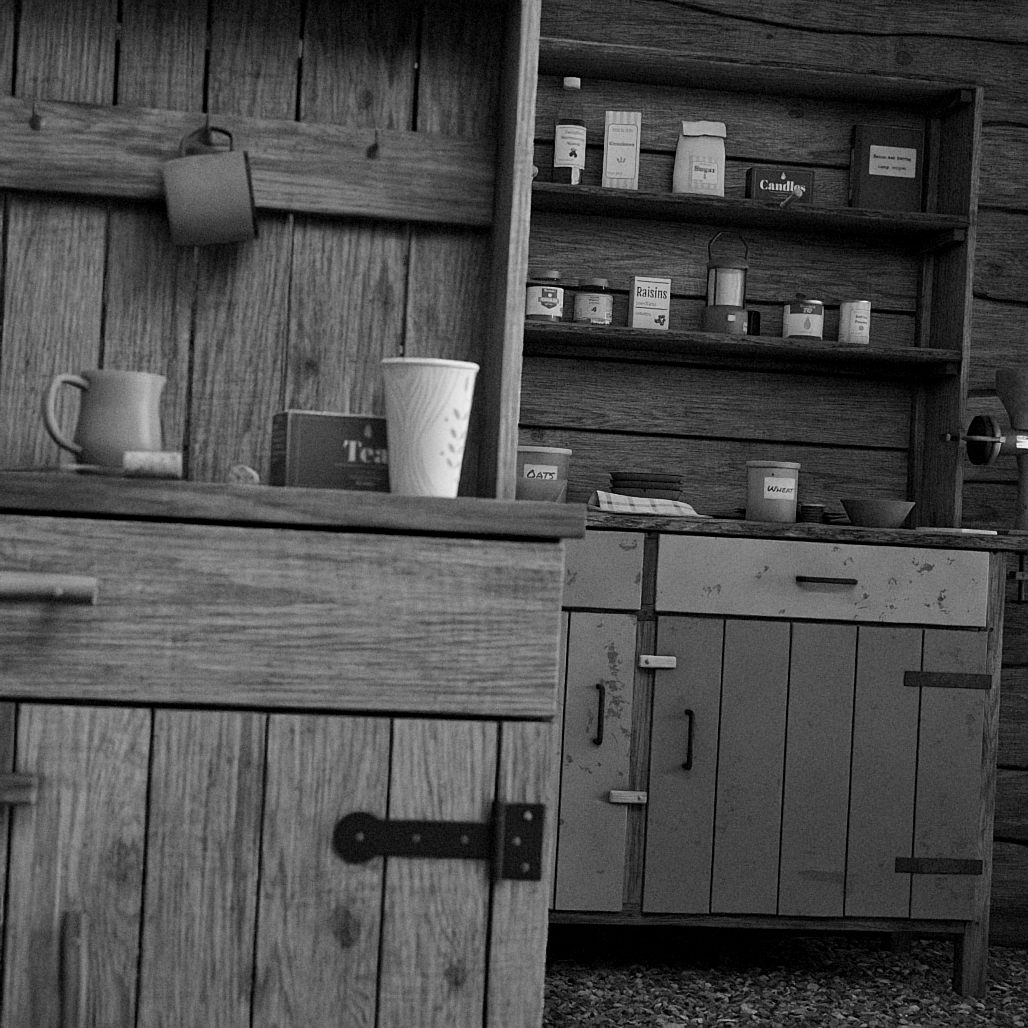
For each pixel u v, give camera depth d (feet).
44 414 5.743
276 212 6.424
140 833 5.059
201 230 6.101
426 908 5.173
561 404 13.485
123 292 6.349
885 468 13.846
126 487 5.058
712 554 12.154
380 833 5.145
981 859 12.486
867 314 13.276
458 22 6.523
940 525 13.389
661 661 12.052
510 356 6.109
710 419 13.649
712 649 12.152
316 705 5.129
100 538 5.044
